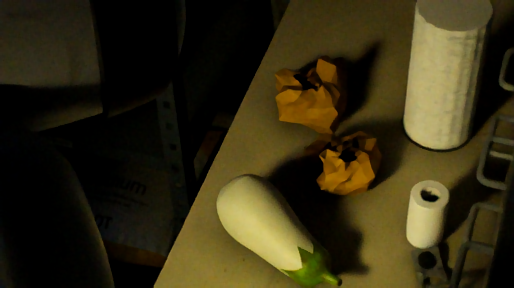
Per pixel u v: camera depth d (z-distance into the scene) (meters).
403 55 1.374
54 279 0.397
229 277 1.128
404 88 1.329
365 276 1.123
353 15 1.436
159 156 1.717
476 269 1.124
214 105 1.804
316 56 1.378
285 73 1.292
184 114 1.641
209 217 1.189
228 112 2.293
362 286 1.114
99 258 0.427
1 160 0.393
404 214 1.182
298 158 1.249
